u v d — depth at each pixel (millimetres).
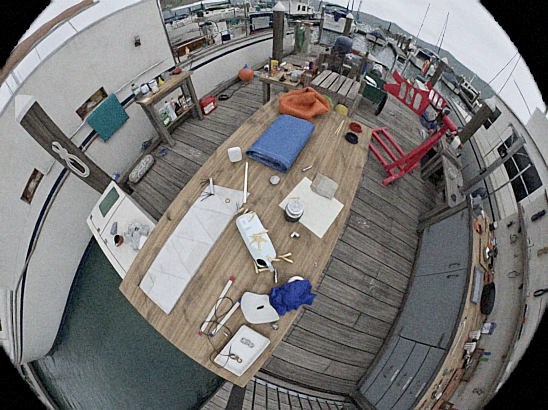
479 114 954
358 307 1321
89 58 634
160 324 638
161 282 719
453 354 325
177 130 2242
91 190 1607
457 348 336
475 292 478
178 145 2109
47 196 904
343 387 945
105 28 503
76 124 995
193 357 578
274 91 2618
